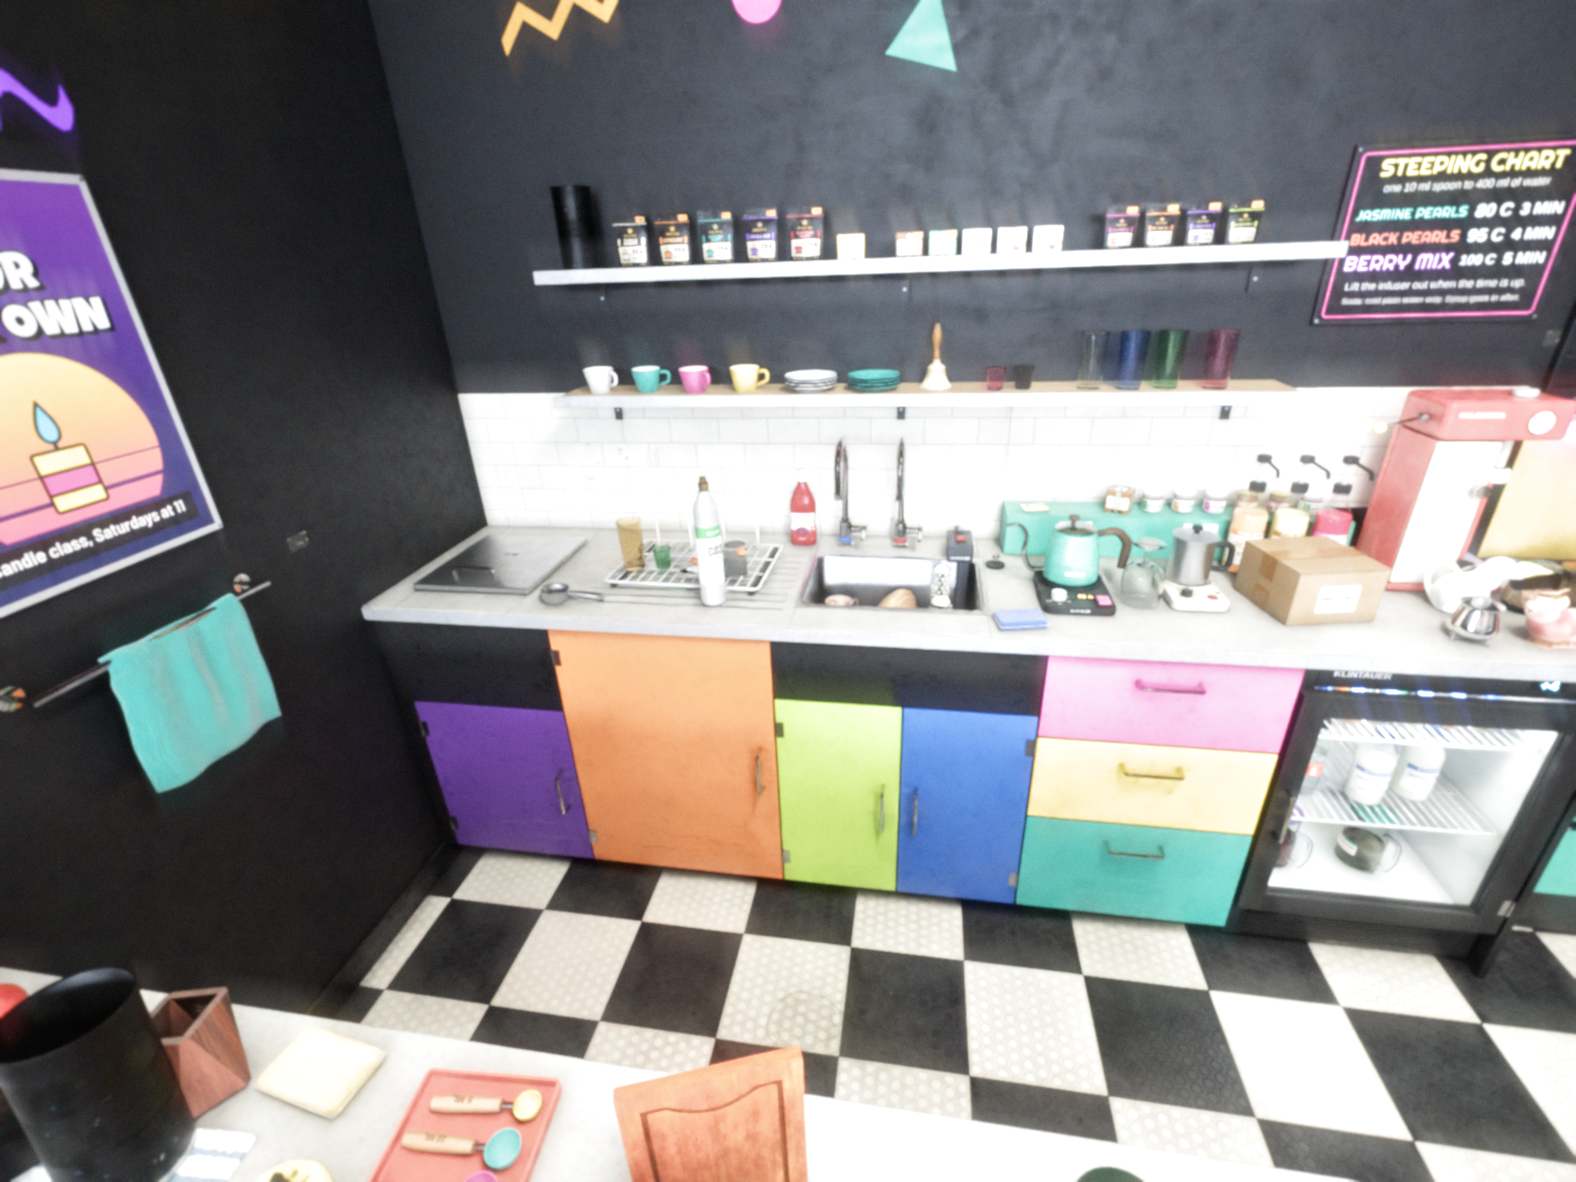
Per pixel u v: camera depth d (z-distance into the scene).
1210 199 1.715
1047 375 1.943
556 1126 0.743
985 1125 0.729
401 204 1.974
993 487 2.089
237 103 1.498
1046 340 1.906
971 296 1.891
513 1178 0.699
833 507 2.198
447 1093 0.773
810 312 1.974
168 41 1.358
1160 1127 1.549
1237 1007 1.781
